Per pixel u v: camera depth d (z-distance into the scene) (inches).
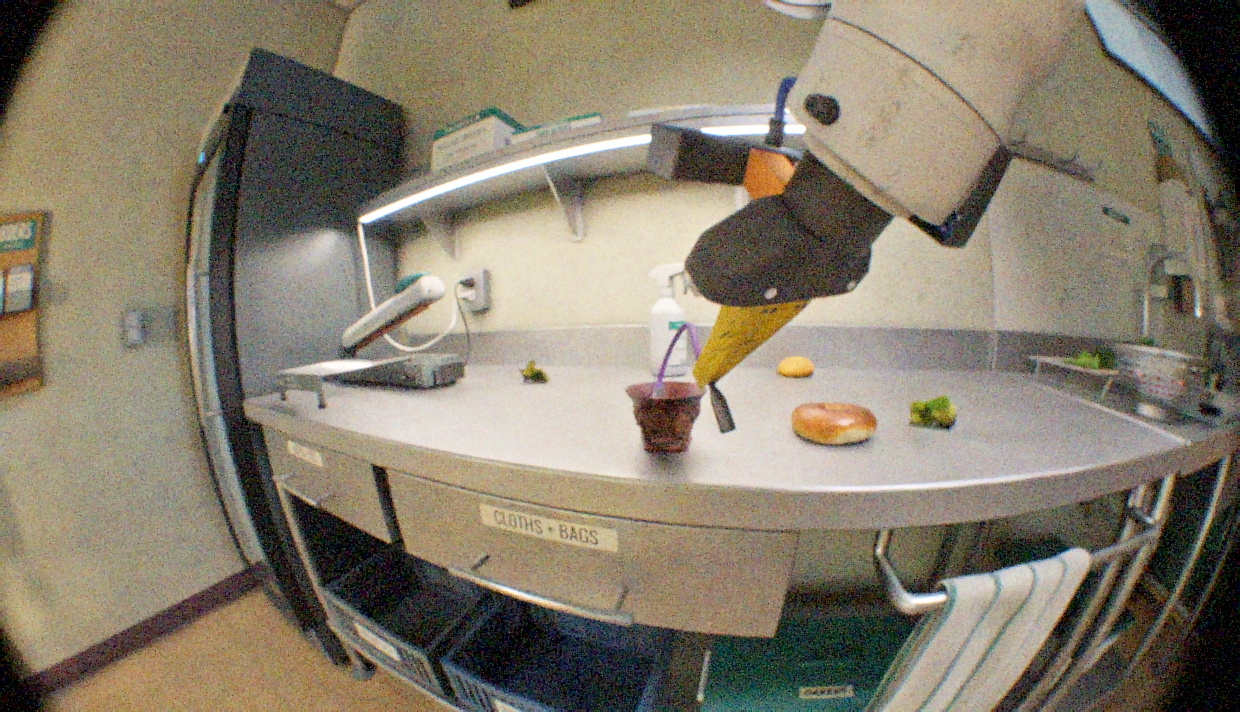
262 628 30.35
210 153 20.97
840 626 21.05
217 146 20.18
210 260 20.38
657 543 11.55
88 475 13.58
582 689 24.36
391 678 30.08
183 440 30.67
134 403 22.75
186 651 18.71
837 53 3.14
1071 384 15.08
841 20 2.88
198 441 33.27
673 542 11.35
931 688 6.39
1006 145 17.61
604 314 36.17
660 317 28.07
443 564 15.69
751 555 10.49
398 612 31.88
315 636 27.88
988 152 2.57
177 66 16.77
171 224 26.27
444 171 28.80
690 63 28.75
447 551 15.35
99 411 16.73
